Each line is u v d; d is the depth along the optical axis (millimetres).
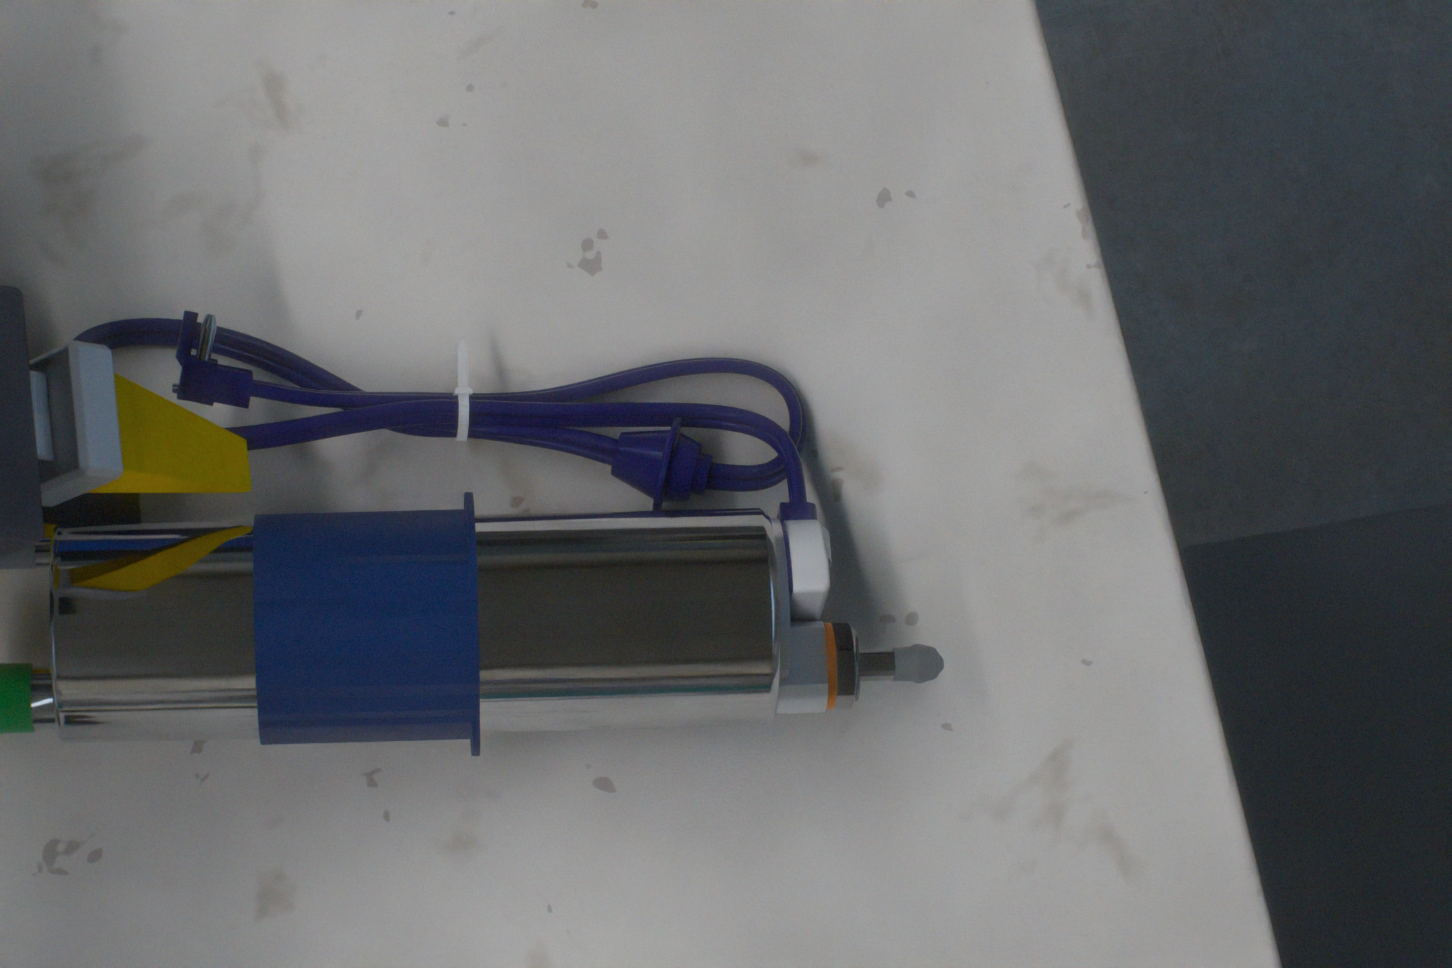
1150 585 940
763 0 965
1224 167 1721
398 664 881
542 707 891
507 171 957
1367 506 1694
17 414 837
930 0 966
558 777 931
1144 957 924
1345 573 1230
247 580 881
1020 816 930
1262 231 1716
